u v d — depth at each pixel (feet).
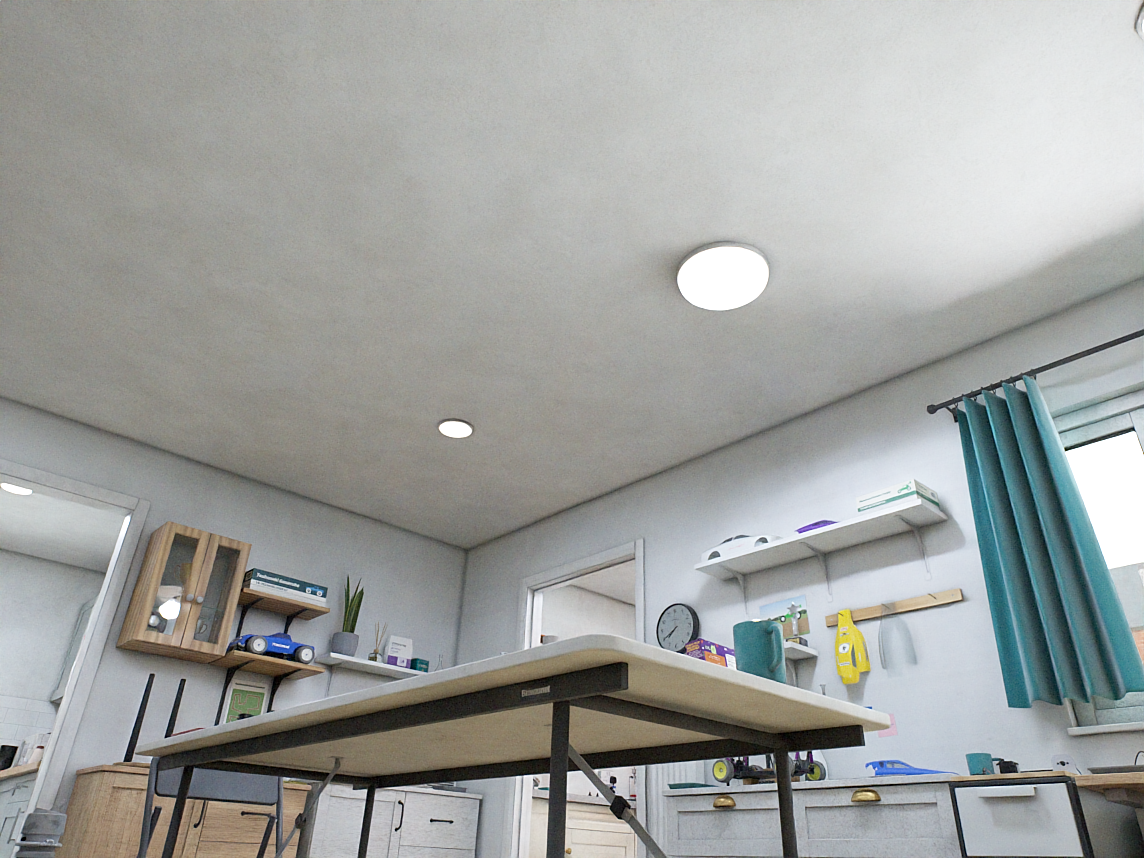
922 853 7.773
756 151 8.118
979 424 10.001
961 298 10.020
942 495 10.444
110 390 12.692
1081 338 9.852
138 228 9.415
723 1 6.748
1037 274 9.585
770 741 4.653
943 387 10.994
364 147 8.243
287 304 10.593
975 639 9.495
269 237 9.474
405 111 7.835
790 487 12.295
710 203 8.761
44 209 9.191
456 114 7.846
